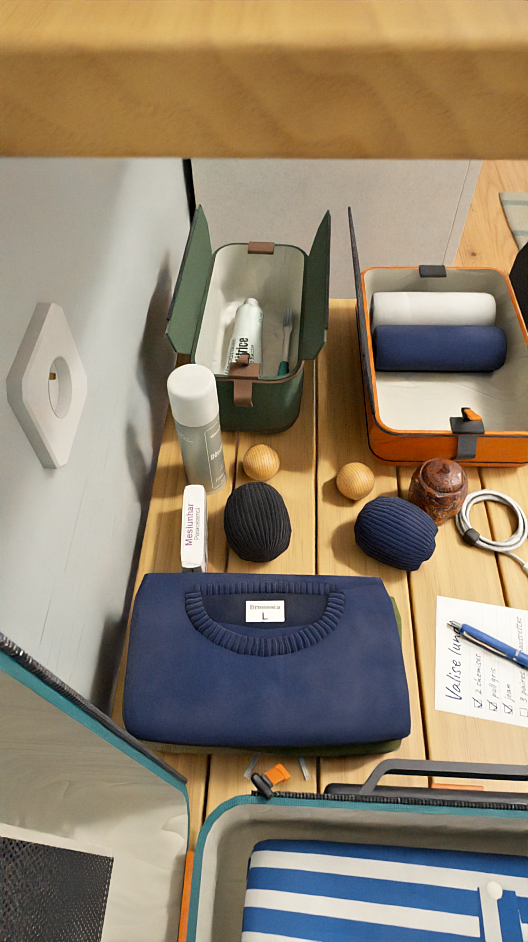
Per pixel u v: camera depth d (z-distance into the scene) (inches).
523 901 14.33
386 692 17.34
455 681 20.58
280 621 18.53
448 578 22.85
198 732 16.76
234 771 19.10
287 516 22.86
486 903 14.30
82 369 16.62
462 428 23.43
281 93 4.25
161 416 29.32
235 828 16.67
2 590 13.17
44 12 4.30
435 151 4.53
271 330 30.96
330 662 17.82
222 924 15.78
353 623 18.58
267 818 15.96
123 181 21.61
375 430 24.32
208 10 4.26
